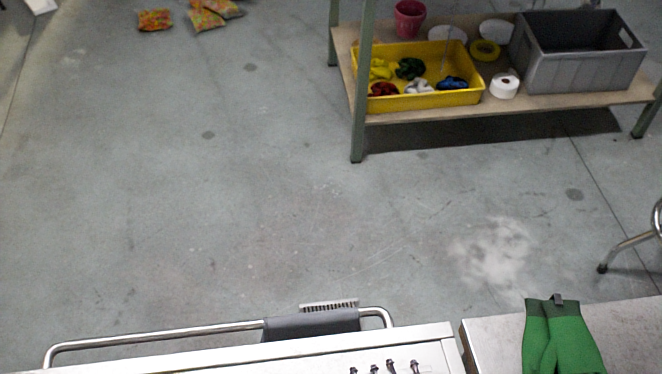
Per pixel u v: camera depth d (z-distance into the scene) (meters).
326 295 2.035
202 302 2.006
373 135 2.551
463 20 2.742
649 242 2.214
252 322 1.008
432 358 0.936
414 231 2.221
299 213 2.264
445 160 2.464
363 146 2.506
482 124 2.612
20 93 2.673
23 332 1.919
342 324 1.023
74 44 2.917
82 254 2.120
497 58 2.560
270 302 2.012
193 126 2.560
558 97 2.402
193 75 2.784
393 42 2.618
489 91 2.416
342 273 2.094
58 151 2.445
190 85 2.737
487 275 2.103
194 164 2.416
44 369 0.903
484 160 2.470
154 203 2.279
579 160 2.483
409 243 2.185
